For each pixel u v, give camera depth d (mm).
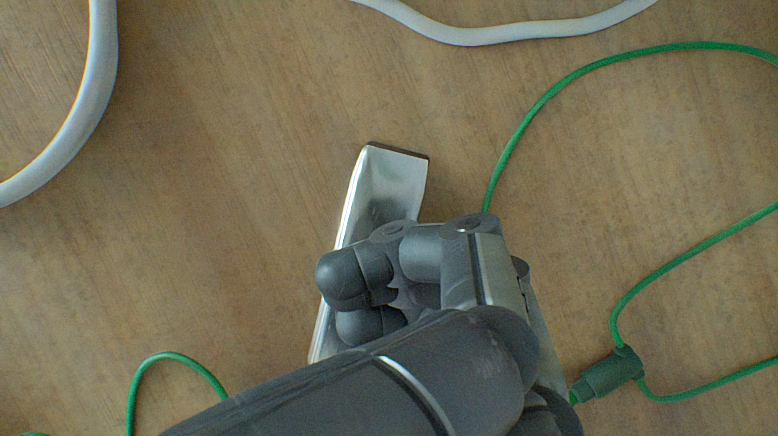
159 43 188
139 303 197
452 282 93
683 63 212
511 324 77
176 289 198
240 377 204
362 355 71
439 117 203
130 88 188
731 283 225
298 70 195
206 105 192
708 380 229
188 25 188
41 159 170
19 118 185
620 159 213
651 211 218
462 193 207
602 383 210
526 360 75
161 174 193
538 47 205
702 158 218
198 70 190
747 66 216
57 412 197
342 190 201
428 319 76
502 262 95
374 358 70
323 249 203
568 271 216
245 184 197
